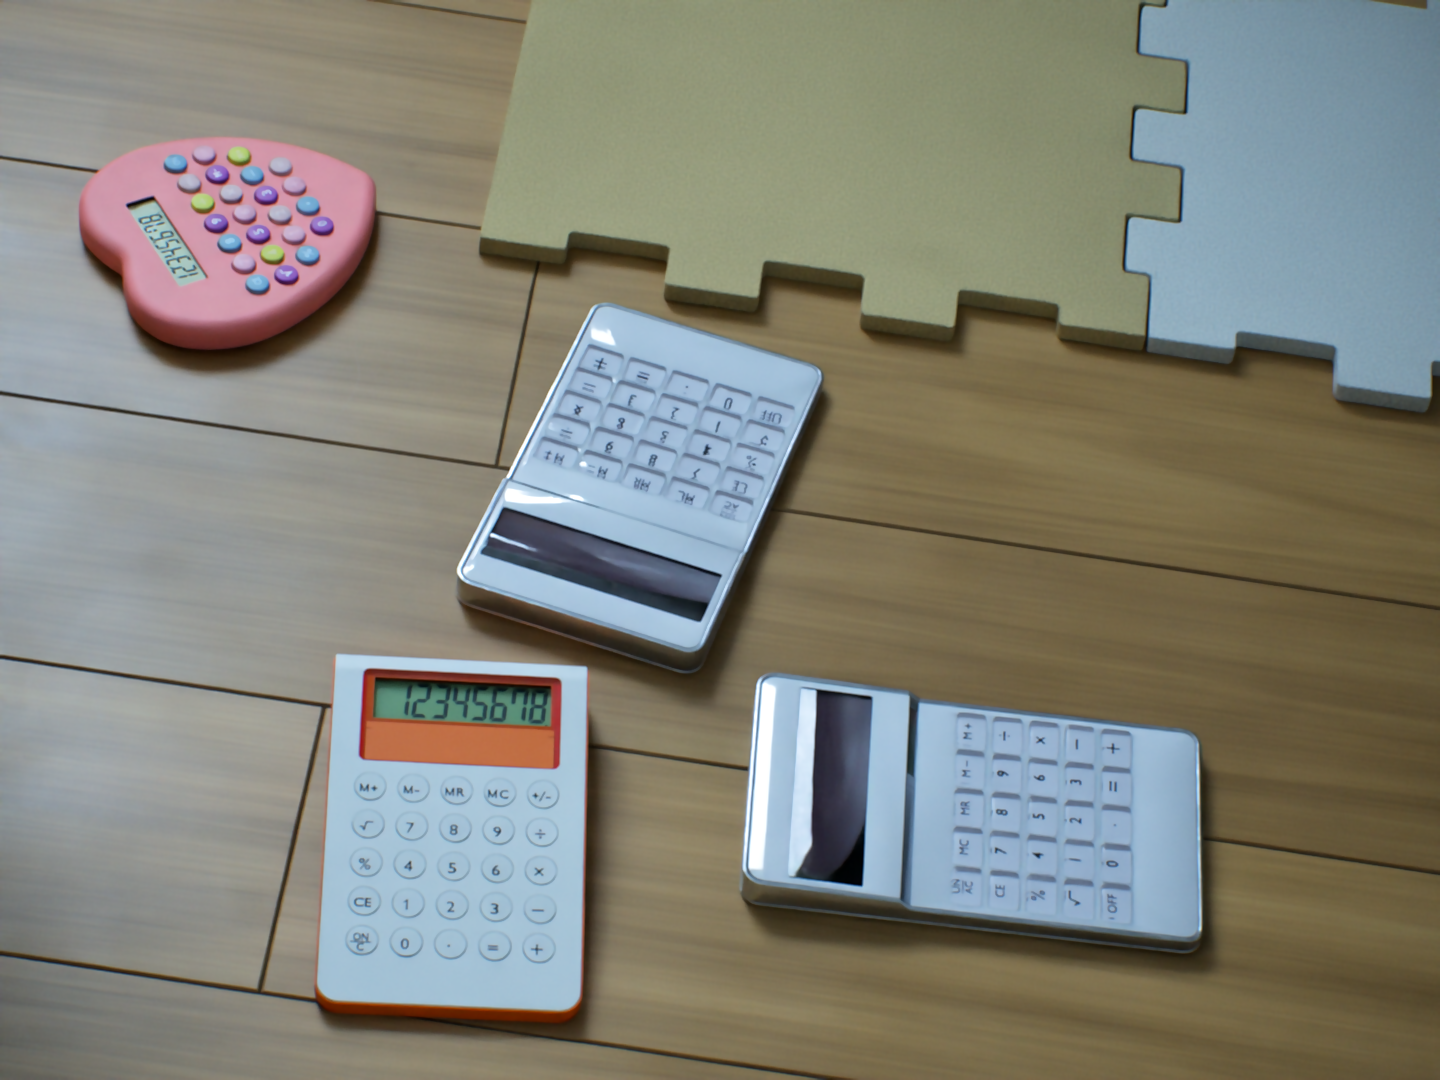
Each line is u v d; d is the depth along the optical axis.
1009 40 1.913
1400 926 1.600
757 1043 1.534
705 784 1.614
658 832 1.596
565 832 1.567
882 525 1.716
